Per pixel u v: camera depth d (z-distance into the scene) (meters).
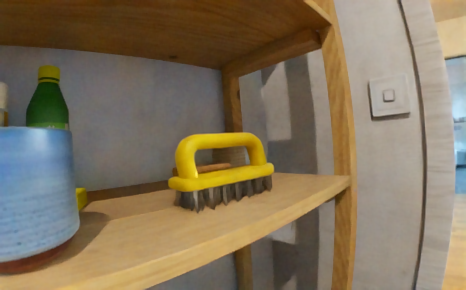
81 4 0.229
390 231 0.428
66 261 0.113
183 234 0.167
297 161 0.626
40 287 0.082
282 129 0.661
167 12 0.290
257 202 0.249
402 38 0.387
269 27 0.362
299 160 0.621
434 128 0.349
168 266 0.129
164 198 0.296
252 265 0.638
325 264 0.557
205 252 0.149
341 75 0.349
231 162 0.469
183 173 0.232
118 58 0.411
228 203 0.255
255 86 0.687
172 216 0.215
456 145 3.991
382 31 0.418
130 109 0.428
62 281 0.091
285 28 0.367
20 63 0.284
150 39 0.367
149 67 0.458
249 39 0.409
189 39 0.388
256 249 0.653
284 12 0.313
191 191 0.222
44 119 0.257
